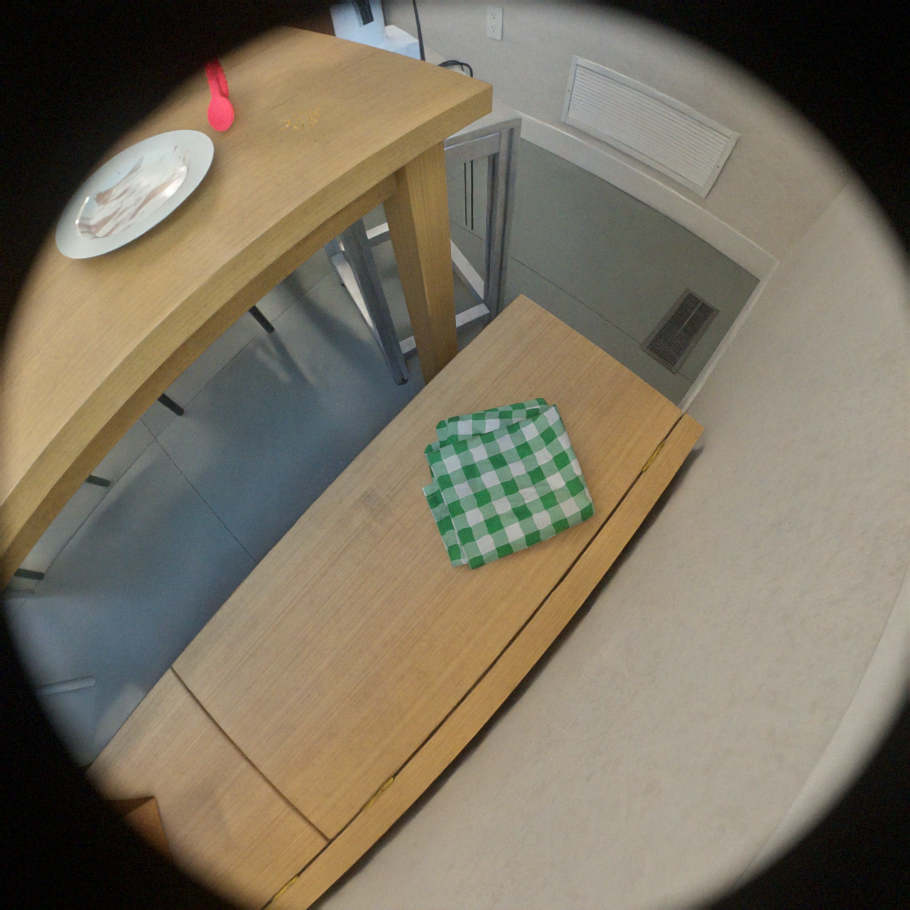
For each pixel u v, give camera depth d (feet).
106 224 0.975
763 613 0.674
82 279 0.940
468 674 1.563
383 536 1.717
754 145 2.924
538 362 1.946
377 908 0.982
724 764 0.495
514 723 1.426
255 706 1.514
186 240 0.960
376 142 1.058
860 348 0.944
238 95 1.191
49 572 3.059
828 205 2.846
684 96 2.986
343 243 2.006
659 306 3.805
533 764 1.030
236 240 0.951
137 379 0.926
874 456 0.640
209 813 1.374
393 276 3.895
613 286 3.866
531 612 1.631
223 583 3.072
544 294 3.826
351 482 1.782
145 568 3.093
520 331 1.996
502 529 1.645
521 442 1.772
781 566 0.720
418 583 1.663
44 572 3.057
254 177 1.027
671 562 1.281
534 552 1.698
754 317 3.022
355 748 1.477
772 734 0.460
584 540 1.711
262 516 3.227
